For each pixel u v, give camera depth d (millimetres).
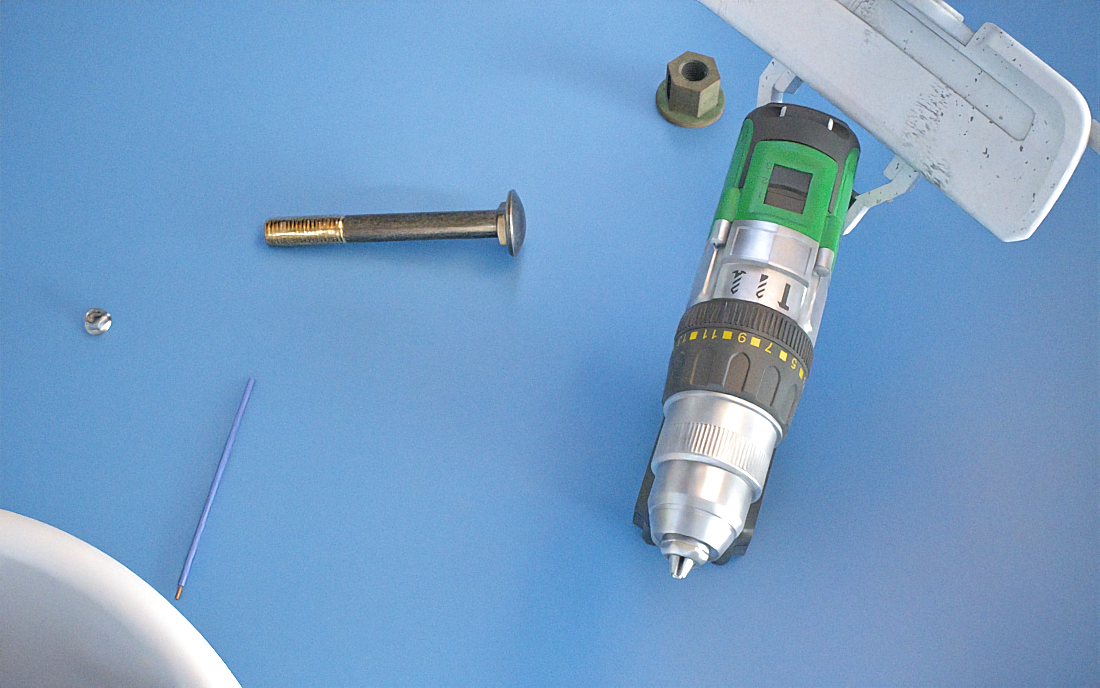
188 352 735
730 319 480
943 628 640
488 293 750
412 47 849
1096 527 664
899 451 692
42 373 730
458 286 753
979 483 681
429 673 637
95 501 688
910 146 536
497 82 832
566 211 778
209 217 783
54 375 730
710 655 638
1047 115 504
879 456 691
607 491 686
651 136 806
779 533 671
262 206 786
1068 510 670
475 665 639
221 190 794
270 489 691
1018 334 727
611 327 737
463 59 843
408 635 648
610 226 772
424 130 813
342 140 811
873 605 648
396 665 640
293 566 668
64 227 783
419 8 868
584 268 757
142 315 749
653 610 651
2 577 406
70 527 681
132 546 675
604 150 801
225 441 706
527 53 844
